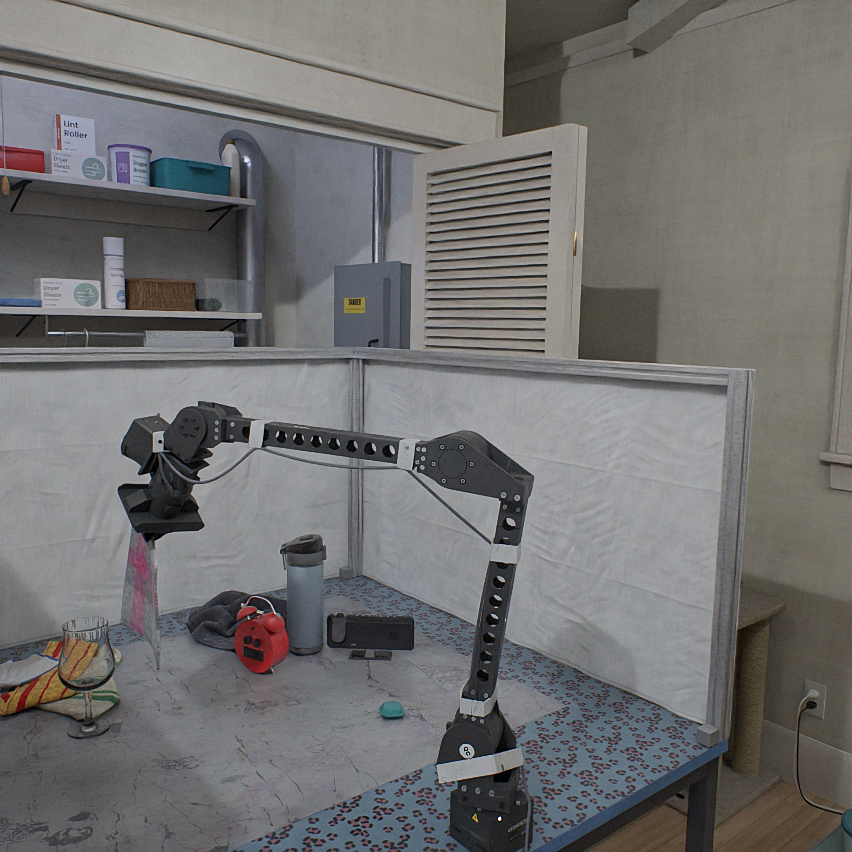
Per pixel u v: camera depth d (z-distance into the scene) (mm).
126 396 1871
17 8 1518
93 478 1842
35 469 1764
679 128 2916
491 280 2081
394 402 2153
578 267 1921
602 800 1235
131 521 1188
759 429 2756
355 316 2628
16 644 1777
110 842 1113
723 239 2812
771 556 2752
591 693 1596
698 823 1439
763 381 2733
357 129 2076
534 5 2936
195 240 2857
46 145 2517
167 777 1274
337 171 2863
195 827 1150
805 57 2557
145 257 2751
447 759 1095
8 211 2451
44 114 2504
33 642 1895
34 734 1398
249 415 2077
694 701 1489
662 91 2960
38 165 2309
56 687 1502
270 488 2136
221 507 2050
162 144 2747
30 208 2489
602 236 3211
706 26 2803
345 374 2248
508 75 3512
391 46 2086
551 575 1745
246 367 2057
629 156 3089
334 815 1185
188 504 1255
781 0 2590
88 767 1298
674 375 1445
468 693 1105
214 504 2037
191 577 2025
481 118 2285
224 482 2048
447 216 2167
